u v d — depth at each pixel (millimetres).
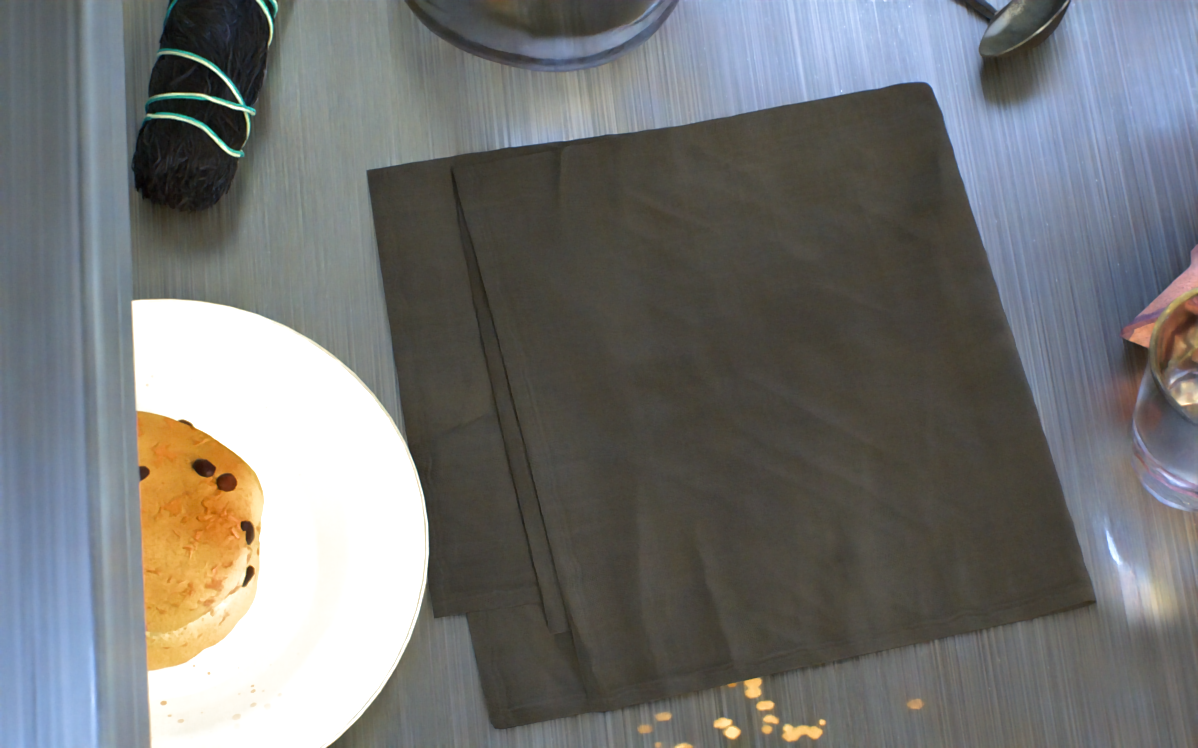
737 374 1082
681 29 1147
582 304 1092
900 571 1052
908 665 1041
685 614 1043
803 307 1094
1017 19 1145
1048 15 1145
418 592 1029
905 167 1118
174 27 1112
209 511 1000
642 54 1142
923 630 1044
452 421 1073
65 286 283
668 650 1038
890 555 1054
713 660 1037
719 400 1077
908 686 1038
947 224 1107
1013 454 1066
